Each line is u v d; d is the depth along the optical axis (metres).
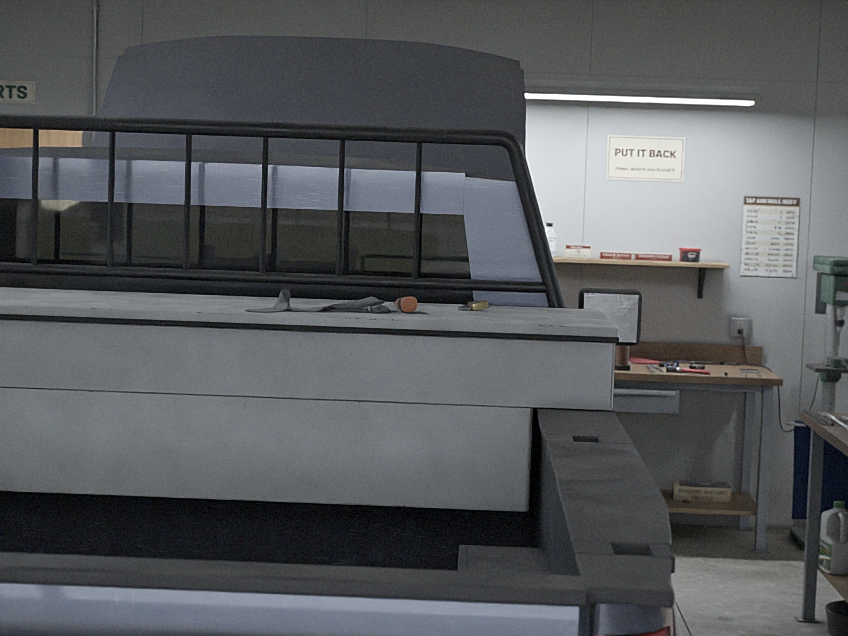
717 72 9.645
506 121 6.680
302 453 3.402
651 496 2.464
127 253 6.215
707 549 9.175
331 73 6.832
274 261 6.175
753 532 9.676
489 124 6.661
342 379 3.389
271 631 1.908
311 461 3.403
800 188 9.679
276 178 3.964
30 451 3.418
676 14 9.629
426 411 3.388
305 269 6.151
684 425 9.797
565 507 2.358
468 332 3.363
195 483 3.413
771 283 9.723
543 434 3.061
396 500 3.403
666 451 9.811
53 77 9.761
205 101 6.703
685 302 9.745
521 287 3.858
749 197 9.687
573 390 3.377
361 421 3.394
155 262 6.174
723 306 9.740
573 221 9.731
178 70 6.853
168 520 3.949
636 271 9.741
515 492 3.395
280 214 6.319
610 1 9.635
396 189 3.957
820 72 9.628
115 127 3.856
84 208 6.373
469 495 3.398
